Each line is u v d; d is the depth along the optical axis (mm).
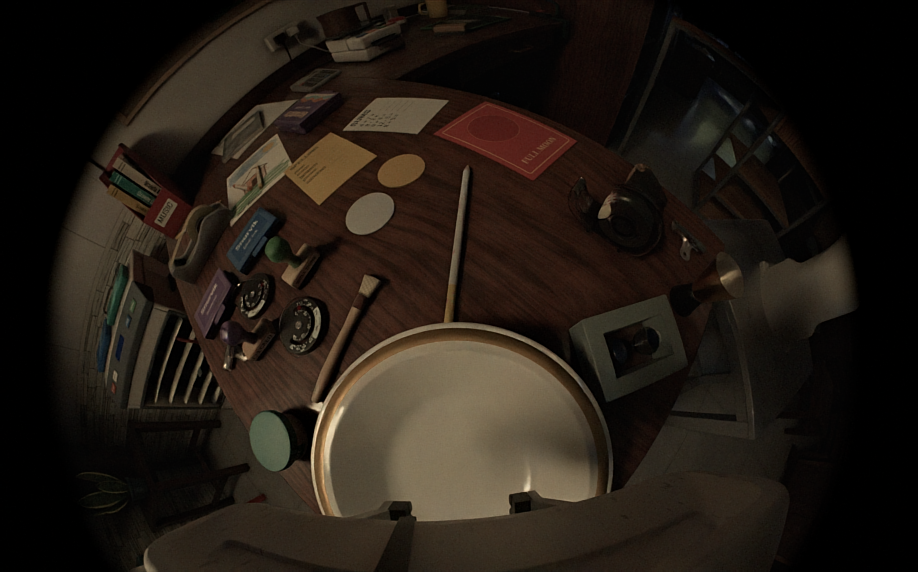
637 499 68
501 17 383
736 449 753
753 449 723
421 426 226
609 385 186
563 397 172
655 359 203
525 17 388
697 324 213
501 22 379
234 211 321
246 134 363
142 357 355
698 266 221
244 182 333
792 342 211
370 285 248
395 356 190
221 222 302
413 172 277
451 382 209
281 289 276
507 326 238
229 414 1094
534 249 246
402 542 53
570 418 172
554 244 245
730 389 812
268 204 308
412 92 316
